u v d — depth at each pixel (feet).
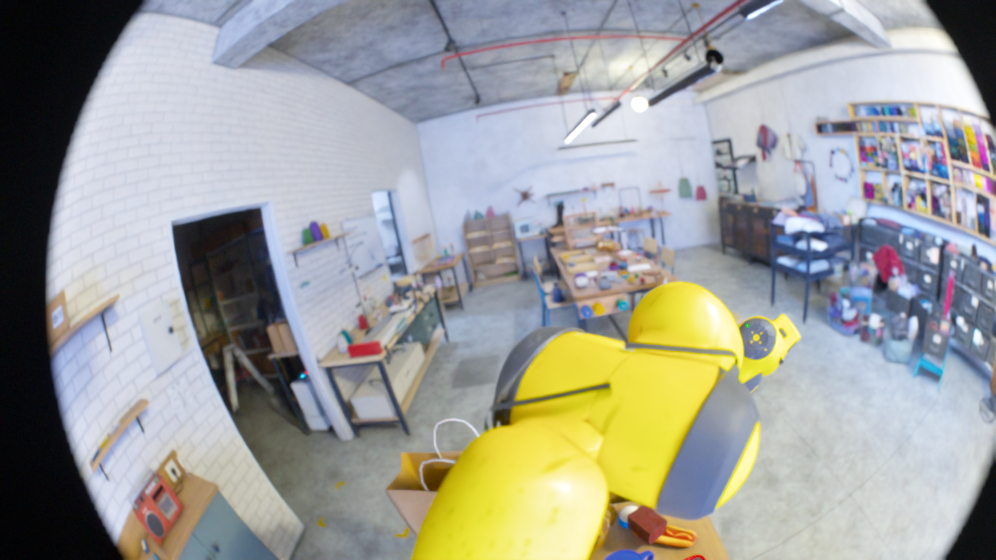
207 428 3.419
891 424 3.931
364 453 7.684
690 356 0.809
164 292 2.956
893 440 3.514
